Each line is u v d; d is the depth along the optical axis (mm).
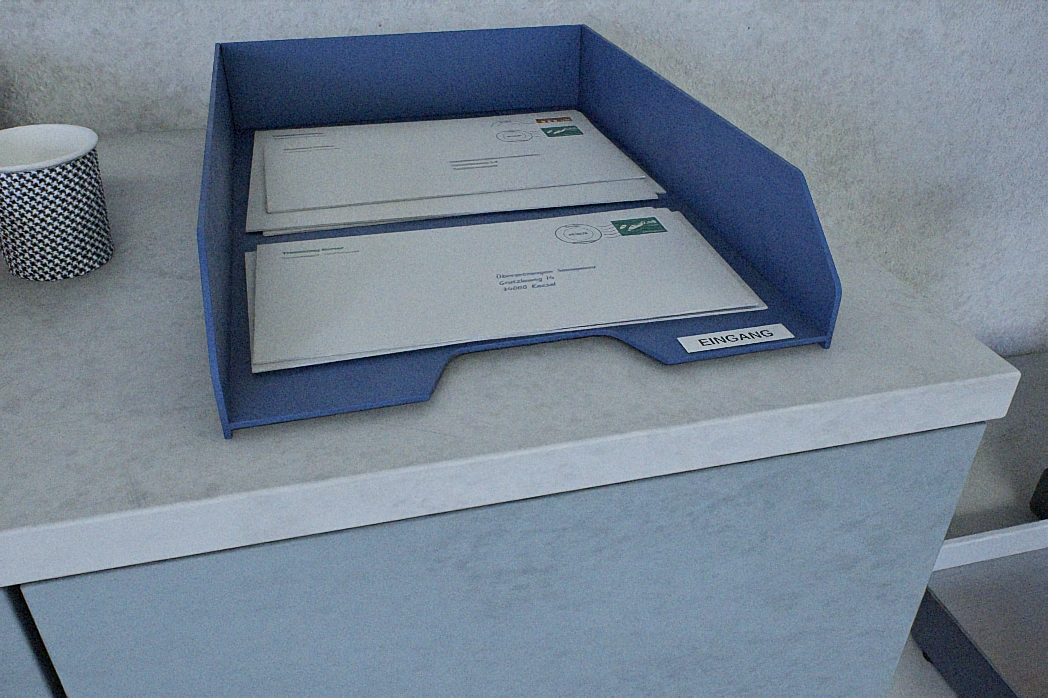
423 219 477
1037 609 589
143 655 332
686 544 377
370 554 334
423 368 353
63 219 414
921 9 733
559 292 399
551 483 333
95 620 317
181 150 585
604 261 426
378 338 364
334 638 353
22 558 290
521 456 322
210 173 381
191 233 475
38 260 420
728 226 451
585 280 409
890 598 439
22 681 323
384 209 481
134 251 456
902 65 757
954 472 398
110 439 324
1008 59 781
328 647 355
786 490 375
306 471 310
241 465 312
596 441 327
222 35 609
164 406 341
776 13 703
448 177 517
